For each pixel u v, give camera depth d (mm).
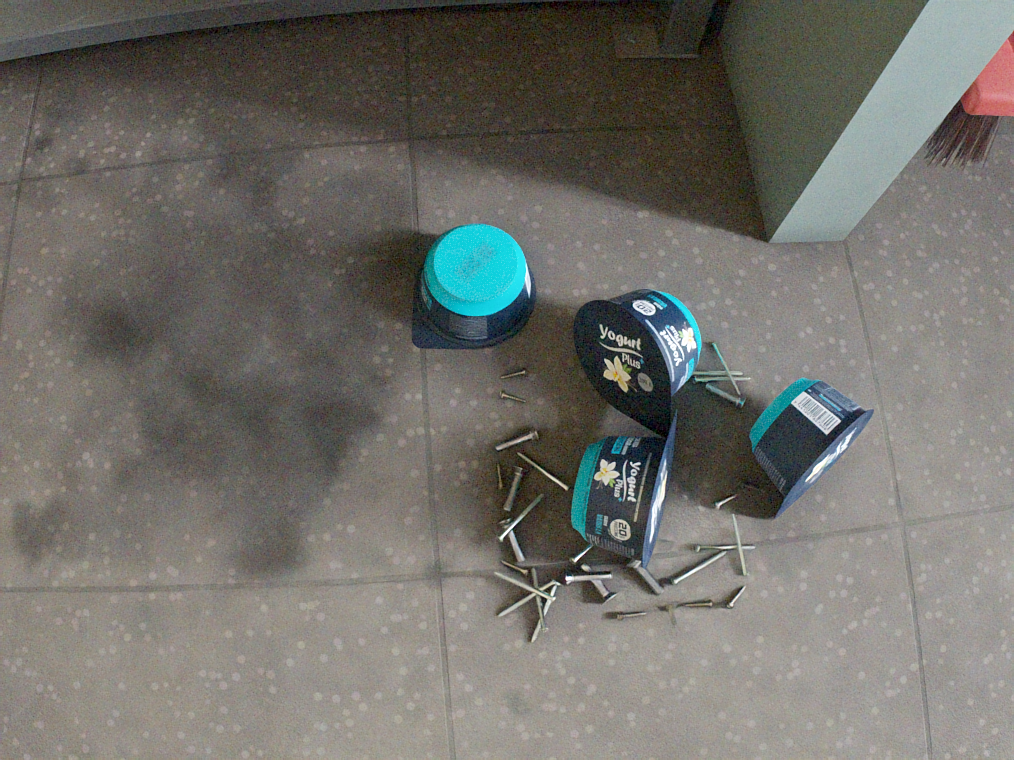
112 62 829
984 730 651
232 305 748
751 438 689
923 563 697
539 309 757
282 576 678
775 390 741
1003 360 759
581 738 647
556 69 837
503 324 728
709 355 749
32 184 781
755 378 744
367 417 722
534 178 797
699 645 673
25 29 699
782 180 735
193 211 776
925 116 584
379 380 732
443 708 651
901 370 752
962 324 769
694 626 677
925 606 685
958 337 764
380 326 747
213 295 751
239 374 729
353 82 824
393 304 753
